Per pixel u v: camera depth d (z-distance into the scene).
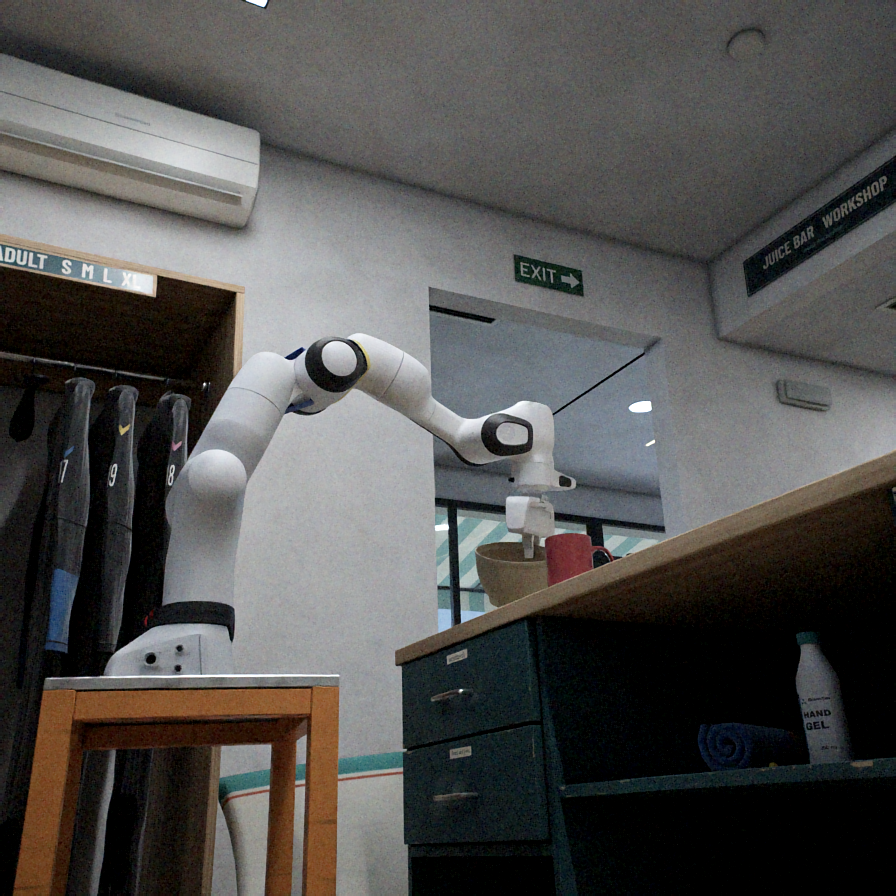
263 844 2.242
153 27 3.132
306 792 1.424
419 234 3.822
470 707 1.858
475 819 1.790
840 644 1.837
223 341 2.737
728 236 4.300
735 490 4.109
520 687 1.711
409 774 2.048
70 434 2.333
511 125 3.579
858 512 1.198
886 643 1.754
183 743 1.763
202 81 3.342
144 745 1.746
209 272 3.363
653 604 1.659
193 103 3.437
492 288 3.896
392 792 2.422
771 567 1.440
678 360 4.218
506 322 4.934
